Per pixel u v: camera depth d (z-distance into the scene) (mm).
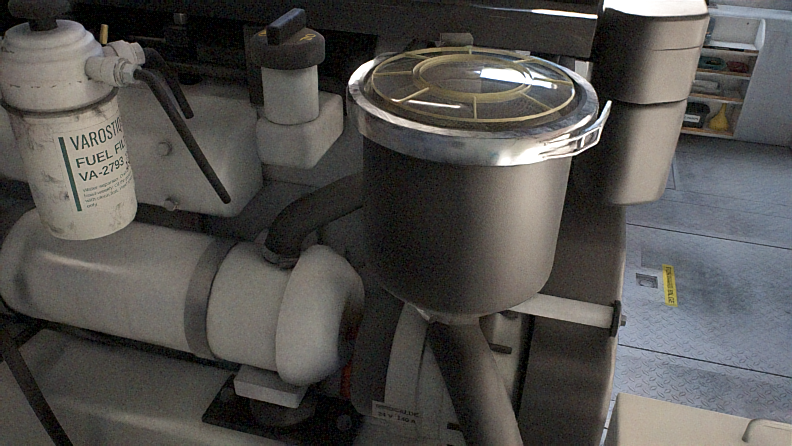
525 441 655
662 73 640
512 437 610
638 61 633
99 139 629
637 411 754
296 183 835
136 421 862
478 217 505
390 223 538
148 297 734
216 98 806
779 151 2693
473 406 597
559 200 542
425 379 654
